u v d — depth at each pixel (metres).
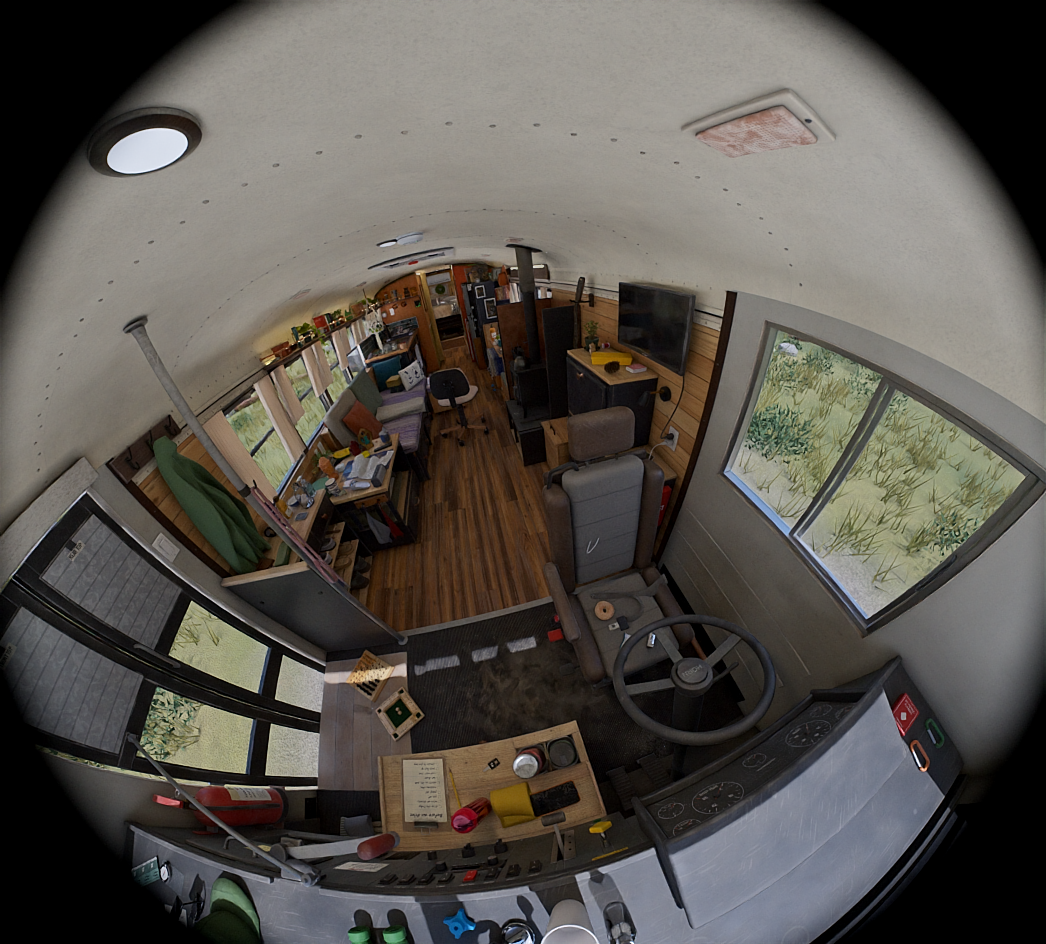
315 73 0.088
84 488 0.353
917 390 0.312
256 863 0.220
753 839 0.213
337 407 2.225
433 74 0.134
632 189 0.475
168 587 0.646
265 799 0.522
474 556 2.019
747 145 0.183
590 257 1.433
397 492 2.275
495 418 3.525
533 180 0.494
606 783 0.918
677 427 1.267
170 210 0.149
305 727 1.062
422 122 0.219
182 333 0.592
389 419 2.842
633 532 1.173
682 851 0.229
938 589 0.288
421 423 2.939
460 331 7.581
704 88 0.127
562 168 0.415
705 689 0.596
